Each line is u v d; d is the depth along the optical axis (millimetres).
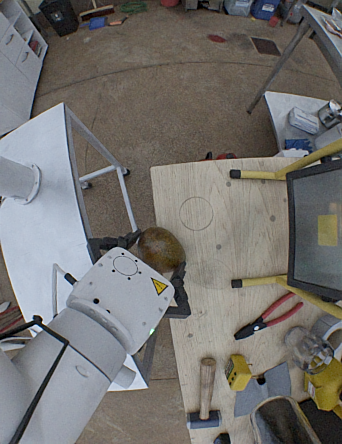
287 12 1053
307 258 209
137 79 1235
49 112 408
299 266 221
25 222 398
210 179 340
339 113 821
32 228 397
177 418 1136
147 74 1237
